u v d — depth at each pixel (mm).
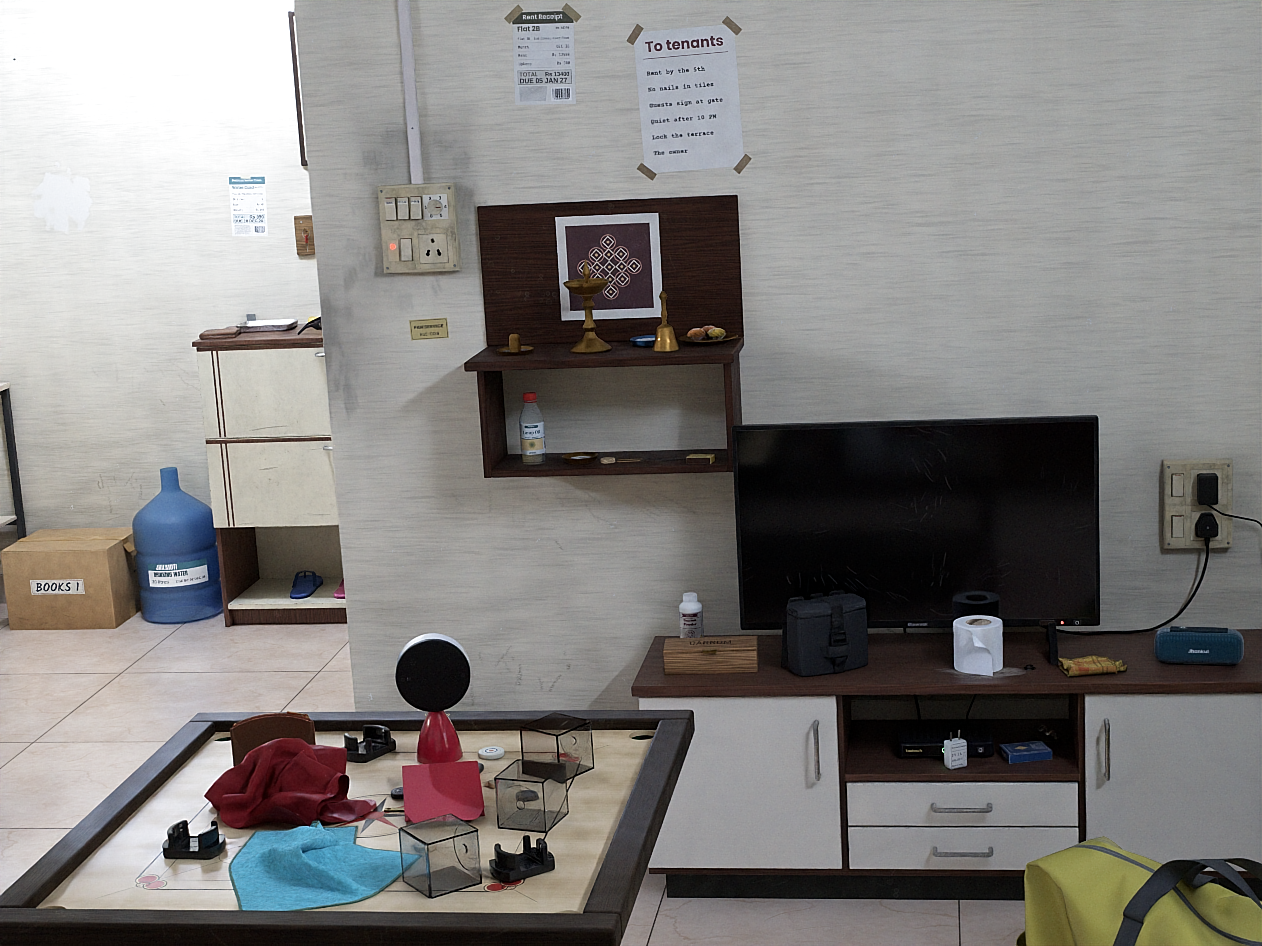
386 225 4375
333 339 4476
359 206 4404
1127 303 4215
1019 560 4145
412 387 4473
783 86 4222
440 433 4486
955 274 4253
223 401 6336
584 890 2667
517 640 4562
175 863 2835
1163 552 4313
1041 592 4152
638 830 2810
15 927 2618
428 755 3164
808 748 4097
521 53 4284
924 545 4167
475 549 4531
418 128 4340
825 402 4349
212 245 6603
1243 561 4293
